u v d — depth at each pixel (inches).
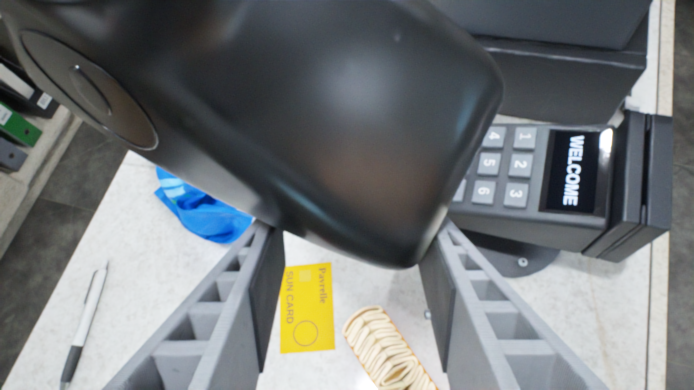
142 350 2.79
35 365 17.64
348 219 3.45
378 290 16.86
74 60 2.78
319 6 3.00
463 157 3.89
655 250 15.98
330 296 17.01
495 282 3.46
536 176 12.84
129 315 17.92
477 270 3.74
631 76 15.09
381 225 3.59
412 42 3.38
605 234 11.86
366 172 3.43
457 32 3.60
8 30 2.98
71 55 2.74
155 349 2.82
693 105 56.04
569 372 2.62
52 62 2.99
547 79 16.34
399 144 3.51
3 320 57.95
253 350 3.66
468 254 3.91
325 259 17.67
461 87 3.67
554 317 15.56
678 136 54.66
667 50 19.26
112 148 67.00
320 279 17.34
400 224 3.68
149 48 2.55
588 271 16.02
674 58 59.17
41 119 65.23
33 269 60.42
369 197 3.49
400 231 3.69
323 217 3.38
